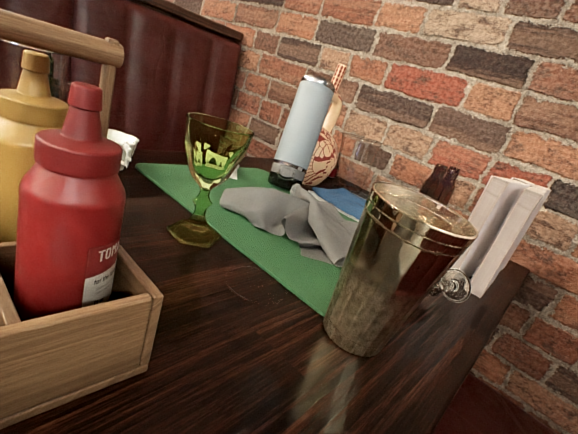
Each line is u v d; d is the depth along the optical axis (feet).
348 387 1.037
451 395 1.146
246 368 0.985
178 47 3.856
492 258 1.895
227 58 4.328
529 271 2.747
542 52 2.633
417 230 0.933
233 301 1.244
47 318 0.642
